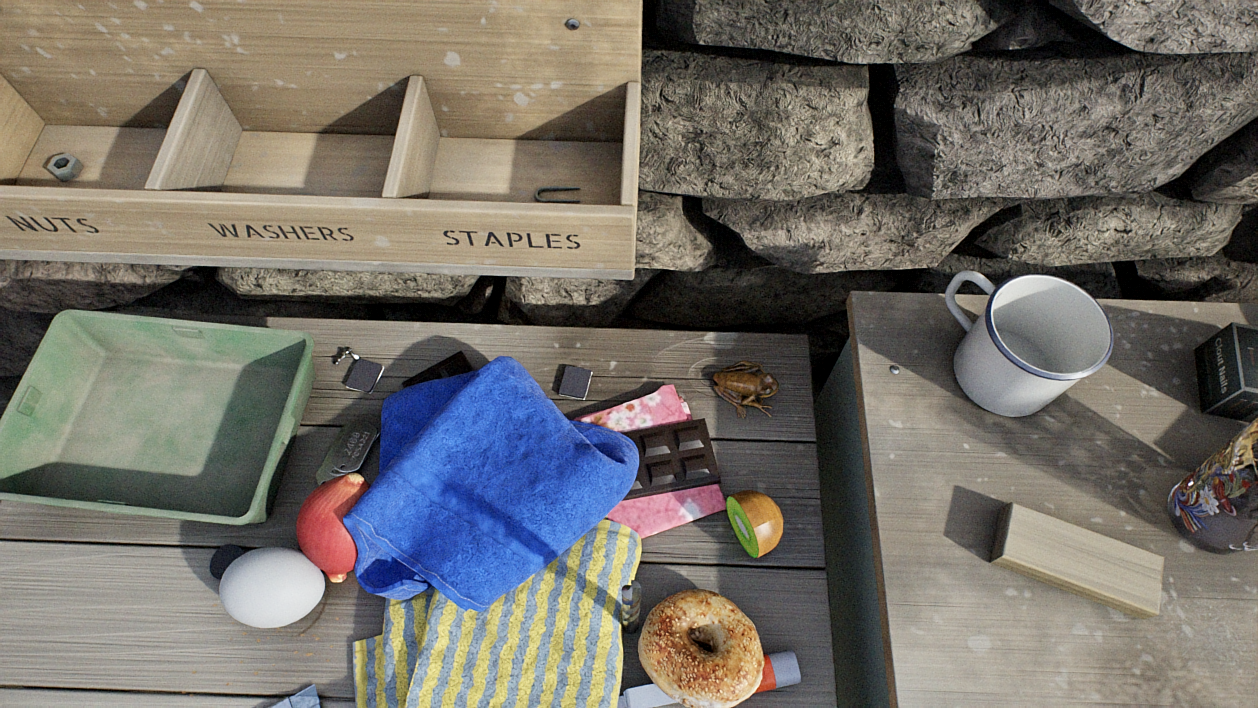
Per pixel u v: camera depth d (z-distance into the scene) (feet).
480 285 2.932
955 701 1.733
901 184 2.376
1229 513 1.713
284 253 1.559
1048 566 1.802
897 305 2.214
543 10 1.436
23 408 2.145
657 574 2.110
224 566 2.097
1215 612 1.827
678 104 1.916
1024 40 1.813
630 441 2.208
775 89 1.886
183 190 1.518
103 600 2.064
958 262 2.681
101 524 2.159
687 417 2.308
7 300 2.865
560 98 1.626
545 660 1.904
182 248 1.555
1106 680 1.756
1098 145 2.004
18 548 2.126
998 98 1.914
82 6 1.462
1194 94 1.871
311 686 1.960
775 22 1.739
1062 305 1.987
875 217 2.338
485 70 1.566
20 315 3.103
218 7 1.454
